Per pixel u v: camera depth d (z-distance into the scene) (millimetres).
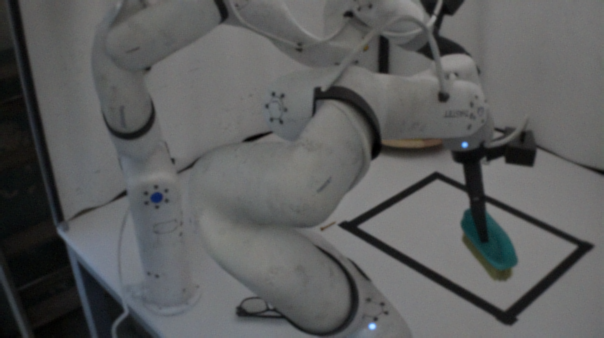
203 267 1488
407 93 862
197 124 1863
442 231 1562
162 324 1334
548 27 1725
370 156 719
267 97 791
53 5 1454
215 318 1346
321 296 778
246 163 701
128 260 1518
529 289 1368
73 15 1485
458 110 887
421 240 1537
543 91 1812
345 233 1574
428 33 787
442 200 1672
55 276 2365
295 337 1291
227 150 737
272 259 743
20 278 2487
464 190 1705
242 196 700
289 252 751
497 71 1911
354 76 727
